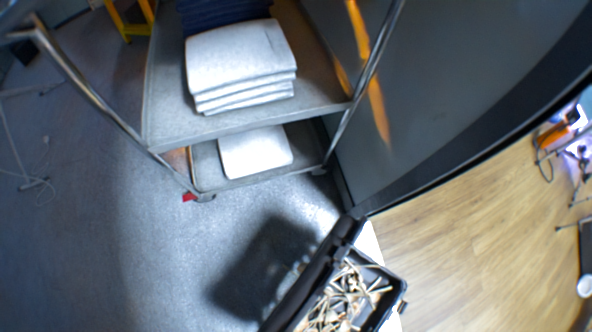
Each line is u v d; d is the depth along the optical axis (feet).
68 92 3.864
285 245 2.830
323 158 2.560
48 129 3.482
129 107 3.642
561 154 3.462
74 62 4.273
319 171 2.963
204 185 2.649
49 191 2.962
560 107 0.445
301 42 1.896
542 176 3.198
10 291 2.032
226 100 1.439
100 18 5.043
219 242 2.825
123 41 4.436
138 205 2.972
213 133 1.457
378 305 2.434
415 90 1.265
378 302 2.476
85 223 2.805
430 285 2.557
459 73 0.888
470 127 0.892
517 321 2.048
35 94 3.927
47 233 2.660
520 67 0.542
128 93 3.772
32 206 2.815
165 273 2.625
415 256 2.739
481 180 3.178
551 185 3.101
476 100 0.830
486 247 2.710
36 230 2.649
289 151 2.668
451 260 2.679
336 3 1.848
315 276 1.366
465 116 0.926
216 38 1.393
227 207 3.009
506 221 2.858
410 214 2.979
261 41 1.388
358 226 1.441
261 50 1.350
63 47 4.626
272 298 2.560
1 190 2.857
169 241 2.799
